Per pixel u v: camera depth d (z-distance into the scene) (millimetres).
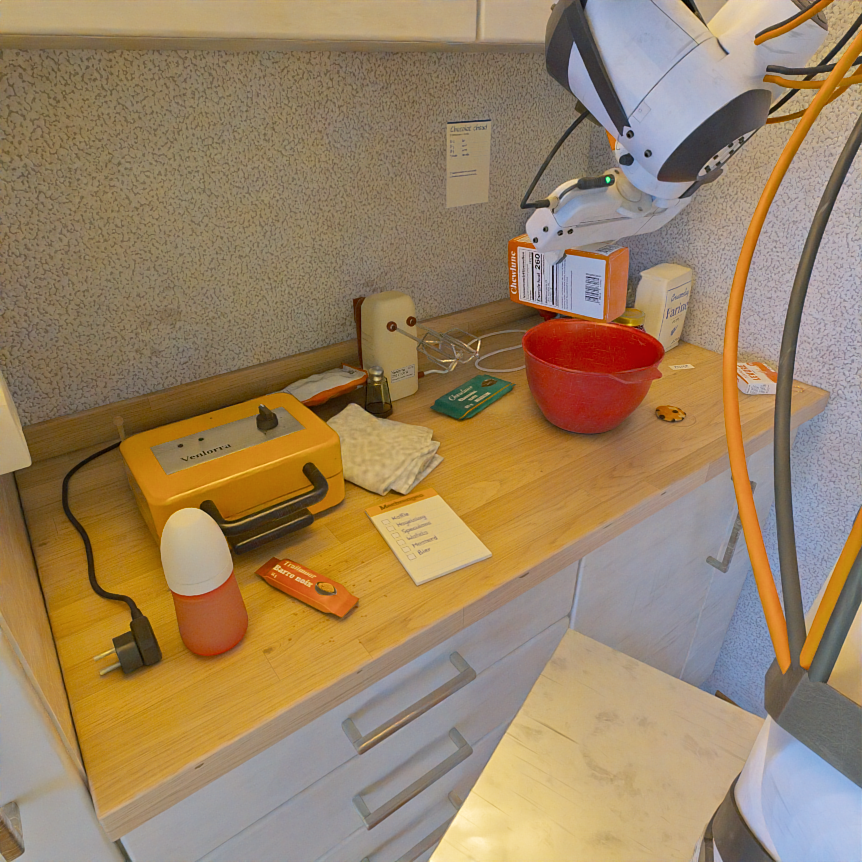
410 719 661
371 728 695
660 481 841
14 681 412
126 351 924
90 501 813
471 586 673
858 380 1029
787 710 155
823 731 148
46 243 807
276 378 1076
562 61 486
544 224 627
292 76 903
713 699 560
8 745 429
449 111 1081
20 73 722
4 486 707
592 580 879
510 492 822
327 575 690
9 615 435
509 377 1128
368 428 903
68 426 902
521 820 471
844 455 1085
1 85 717
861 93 906
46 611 656
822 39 467
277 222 980
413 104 1035
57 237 812
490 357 1207
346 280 1098
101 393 928
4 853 417
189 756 509
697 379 1114
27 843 474
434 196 1136
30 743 439
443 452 910
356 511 790
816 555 1185
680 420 983
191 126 851
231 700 554
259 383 1060
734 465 205
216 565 549
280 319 1053
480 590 668
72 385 898
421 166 1093
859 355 1016
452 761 770
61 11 473
